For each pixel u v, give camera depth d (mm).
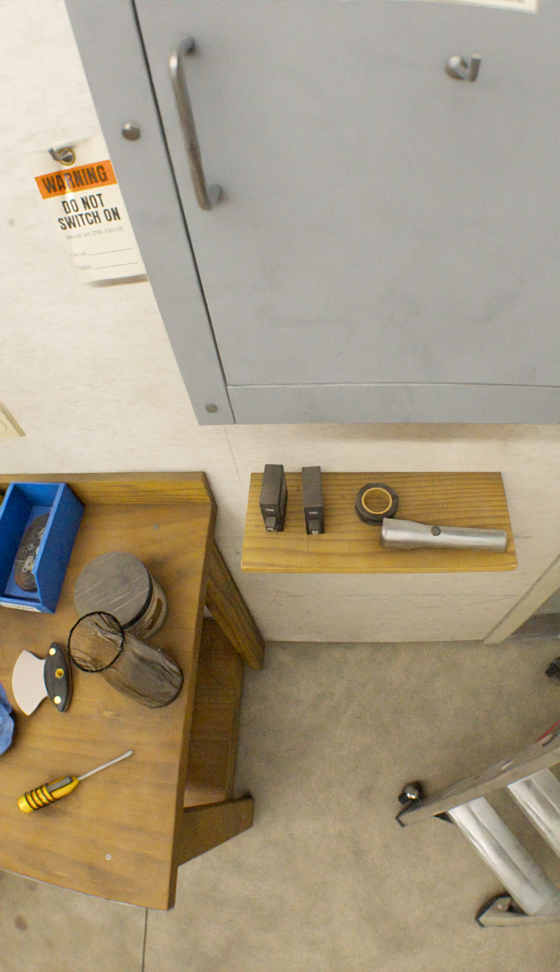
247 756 1385
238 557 1032
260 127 235
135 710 640
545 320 331
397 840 1210
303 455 719
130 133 234
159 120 232
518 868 908
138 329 532
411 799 1206
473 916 1054
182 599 724
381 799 1281
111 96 216
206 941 1081
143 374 593
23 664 672
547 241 277
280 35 190
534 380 384
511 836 954
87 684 663
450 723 1378
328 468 743
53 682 646
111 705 645
